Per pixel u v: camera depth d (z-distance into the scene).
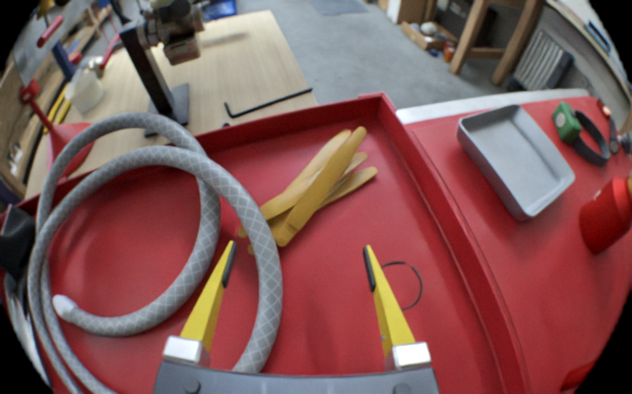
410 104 1.524
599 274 0.189
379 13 2.221
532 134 0.273
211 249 0.197
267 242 0.185
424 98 1.559
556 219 0.232
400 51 1.845
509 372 0.140
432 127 0.295
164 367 0.074
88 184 0.204
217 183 0.194
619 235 0.154
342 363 0.167
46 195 0.190
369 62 1.745
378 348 0.172
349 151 0.228
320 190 0.217
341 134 0.262
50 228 0.181
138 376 0.151
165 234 0.216
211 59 0.436
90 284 0.187
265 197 0.236
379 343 0.174
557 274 0.199
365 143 0.267
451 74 1.720
